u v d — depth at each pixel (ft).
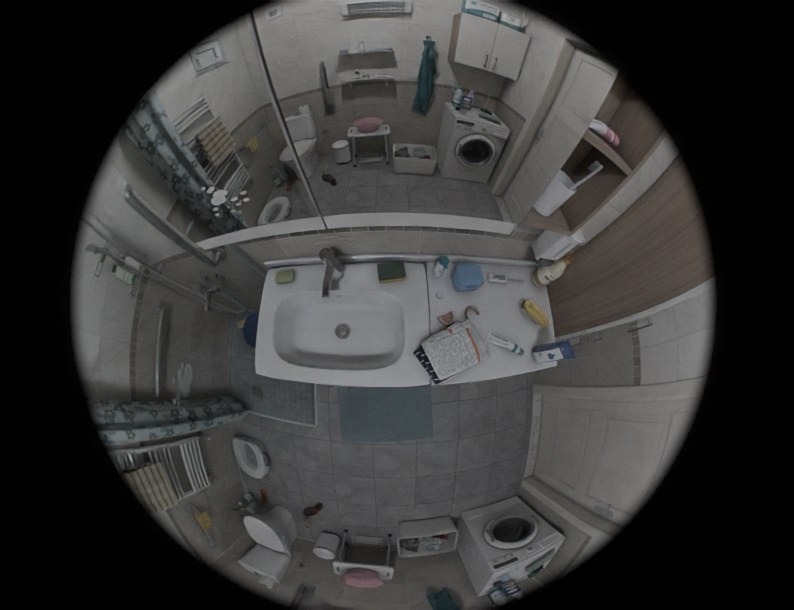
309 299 2.503
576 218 0.958
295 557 1.663
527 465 3.677
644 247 0.766
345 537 2.714
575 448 2.413
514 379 4.560
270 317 2.186
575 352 3.040
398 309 2.452
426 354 1.984
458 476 3.763
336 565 1.522
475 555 1.534
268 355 2.049
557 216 1.083
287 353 2.285
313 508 3.134
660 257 0.561
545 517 1.790
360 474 3.808
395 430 4.209
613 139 0.315
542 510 2.060
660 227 0.481
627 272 1.067
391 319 2.617
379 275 2.239
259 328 2.141
